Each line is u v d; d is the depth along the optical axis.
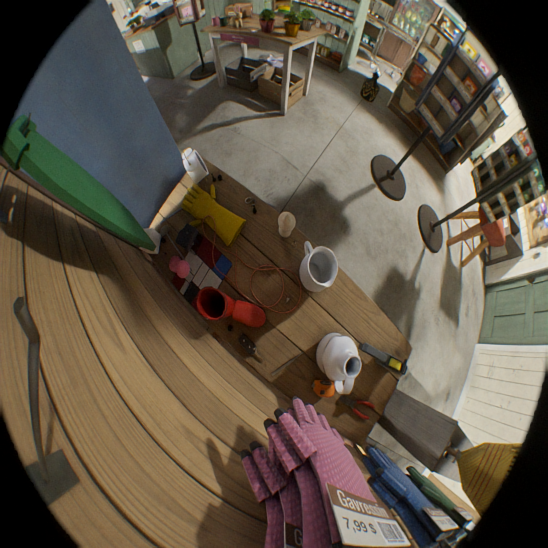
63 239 0.190
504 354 0.620
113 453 0.083
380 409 0.590
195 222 0.672
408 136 1.552
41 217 0.132
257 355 0.618
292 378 0.615
